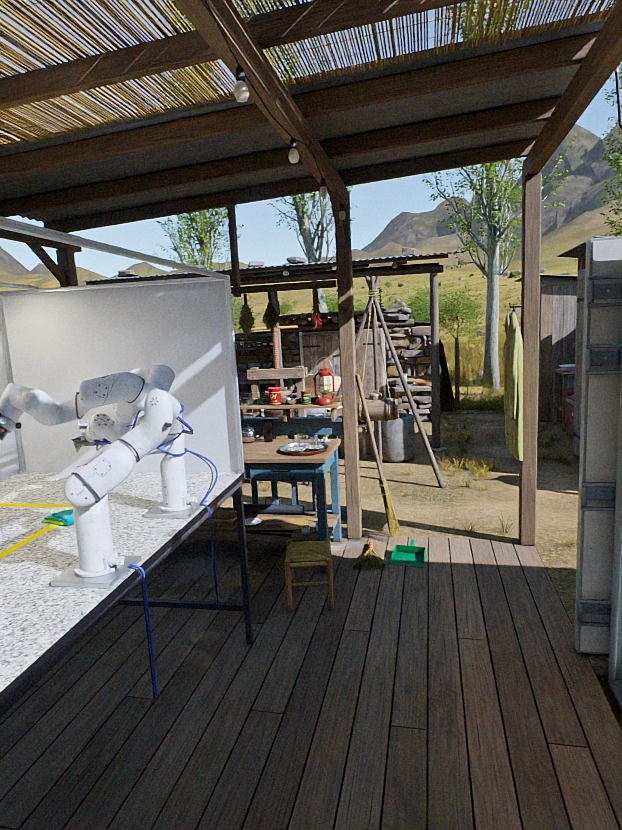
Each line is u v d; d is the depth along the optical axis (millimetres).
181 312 2545
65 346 2682
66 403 1626
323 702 2283
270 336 9391
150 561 1677
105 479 1432
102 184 3332
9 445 2756
